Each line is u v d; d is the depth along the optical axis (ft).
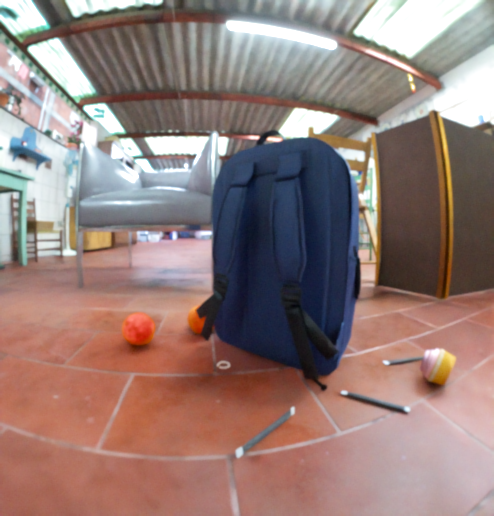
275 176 1.194
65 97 7.596
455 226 2.125
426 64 6.032
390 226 2.937
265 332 1.361
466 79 5.171
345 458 0.559
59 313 1.886
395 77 7.513
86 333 1.559
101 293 2.759
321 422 0.771
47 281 3.143
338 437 0.669
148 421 0.777
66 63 6.548
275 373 1.194
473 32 3.394
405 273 2.692
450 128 2.066
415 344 1.297
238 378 1.154
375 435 0.633
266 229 1.338
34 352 1.124
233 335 1.532
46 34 4.372
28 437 0.502
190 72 8.616
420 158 2.376
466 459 0.350
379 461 0.504
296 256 1.021
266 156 1.310
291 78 9.160
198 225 3.051
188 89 10.123
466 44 4.118
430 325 1.557
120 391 0.953
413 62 6.232
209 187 3.023
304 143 1.158
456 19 3.306
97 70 7.490
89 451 0.550
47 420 0.630
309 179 1.152
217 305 1.372
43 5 3.428
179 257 7.451
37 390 0.792
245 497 0.449
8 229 5.086
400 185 2.729
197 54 7.596
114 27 4.930
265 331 1.361
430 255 2.335
